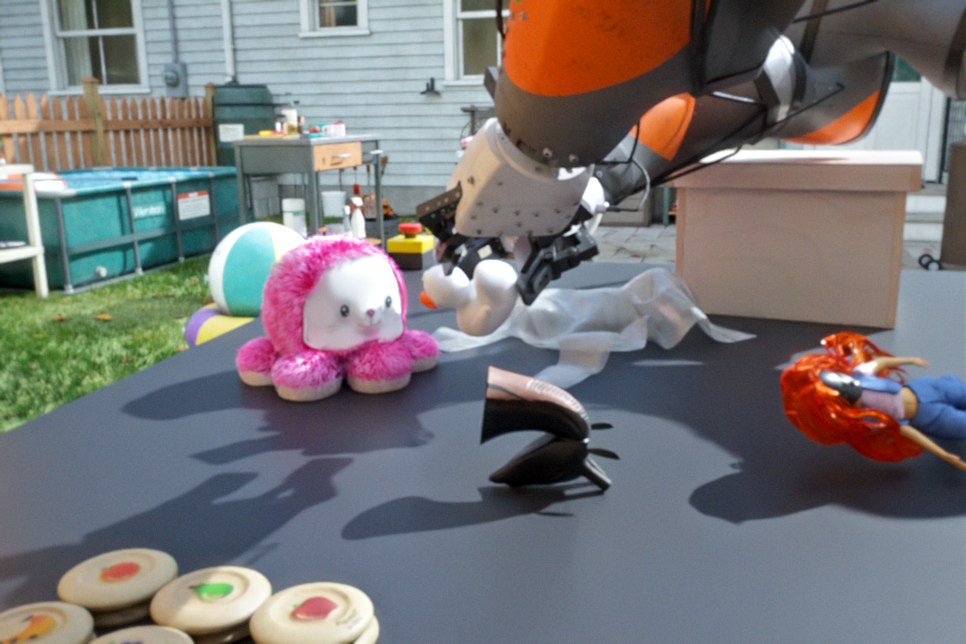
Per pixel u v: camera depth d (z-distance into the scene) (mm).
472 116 8519
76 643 461
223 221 6660
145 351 3890
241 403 891
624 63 513
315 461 739
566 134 583
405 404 880
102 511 651
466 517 632
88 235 5352
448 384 943
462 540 598
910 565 557
